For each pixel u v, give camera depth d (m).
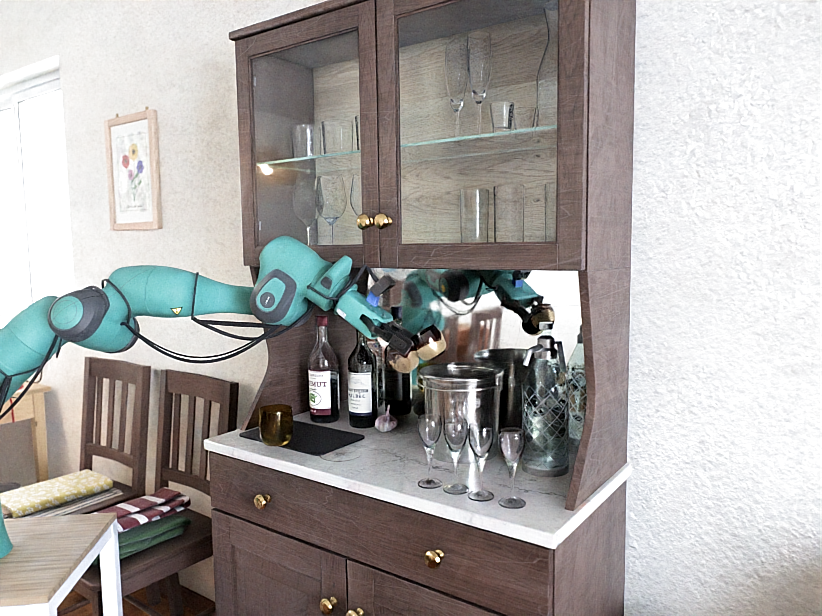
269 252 1.288
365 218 1.334
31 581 1.260
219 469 1.541
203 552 1.978
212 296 1.374
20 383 1.348
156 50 2.227
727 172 1.208
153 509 1.979
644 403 1.337
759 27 1.157
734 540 1.257
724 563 1.272
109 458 2.473
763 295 1.190
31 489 2.256
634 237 1.320
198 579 2.357
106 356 2.606
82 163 2.585
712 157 1.221
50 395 2.928
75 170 2.622
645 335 1.324
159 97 2.241
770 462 1.208
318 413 1.682
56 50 2.629
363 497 1.271
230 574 1.552
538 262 1.146
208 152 2.108
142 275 1.310
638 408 1.346
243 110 1.572
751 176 1.185
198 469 2.297
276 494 1.426
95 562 1.774
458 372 1.511
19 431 3.158
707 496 1.280
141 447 2.333
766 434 1.208
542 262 1.142
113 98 2.412
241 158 1.592
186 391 2.200
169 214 2.266
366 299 1.282
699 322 1.260
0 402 1.286
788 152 1.147
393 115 1.306
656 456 1.332
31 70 2.842
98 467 2.724
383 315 1.270
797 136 1.137
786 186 1.154
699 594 1.305
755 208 1.186
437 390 1.341
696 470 1.288
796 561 1.196
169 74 2.196
